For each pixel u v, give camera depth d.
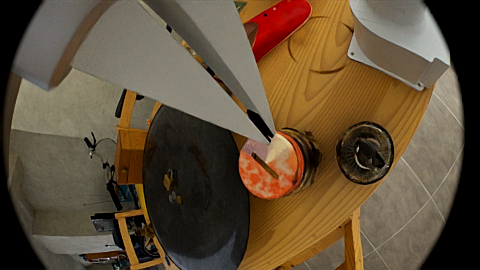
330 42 0.201
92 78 0.768
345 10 0.175
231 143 0.236
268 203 0.256
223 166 0.251
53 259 0.962
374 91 0.157
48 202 1.120
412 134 0.115
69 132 0.844
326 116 0.206
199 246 0.299
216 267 0.234
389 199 0.517
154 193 0.475
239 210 0.213
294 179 0.117
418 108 0.108
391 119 0.139
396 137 0.133
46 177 0.983
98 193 1.706
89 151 0.710
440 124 0.323
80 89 0.747
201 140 0.314
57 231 1.082
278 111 0.262
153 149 0.485
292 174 0.117
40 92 0.512
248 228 0.197
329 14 0.197
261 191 0.134
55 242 1.046
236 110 0.053
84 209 1.693
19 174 0.560
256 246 0.258
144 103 1.154
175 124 0.397
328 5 0.196
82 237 1.401
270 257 0.234
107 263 3.862
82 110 0.841
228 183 0.239
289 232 0.221
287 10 0.229
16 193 0.432
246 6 0.338
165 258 0.513
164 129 0.439
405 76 0.112
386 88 0.144
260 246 0.252
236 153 0.228
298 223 0.214
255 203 0.273
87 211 1.761
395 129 0.134
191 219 0.351
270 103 0.274
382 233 0.492
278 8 0.239
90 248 1.745
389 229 0.468
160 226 0.424
